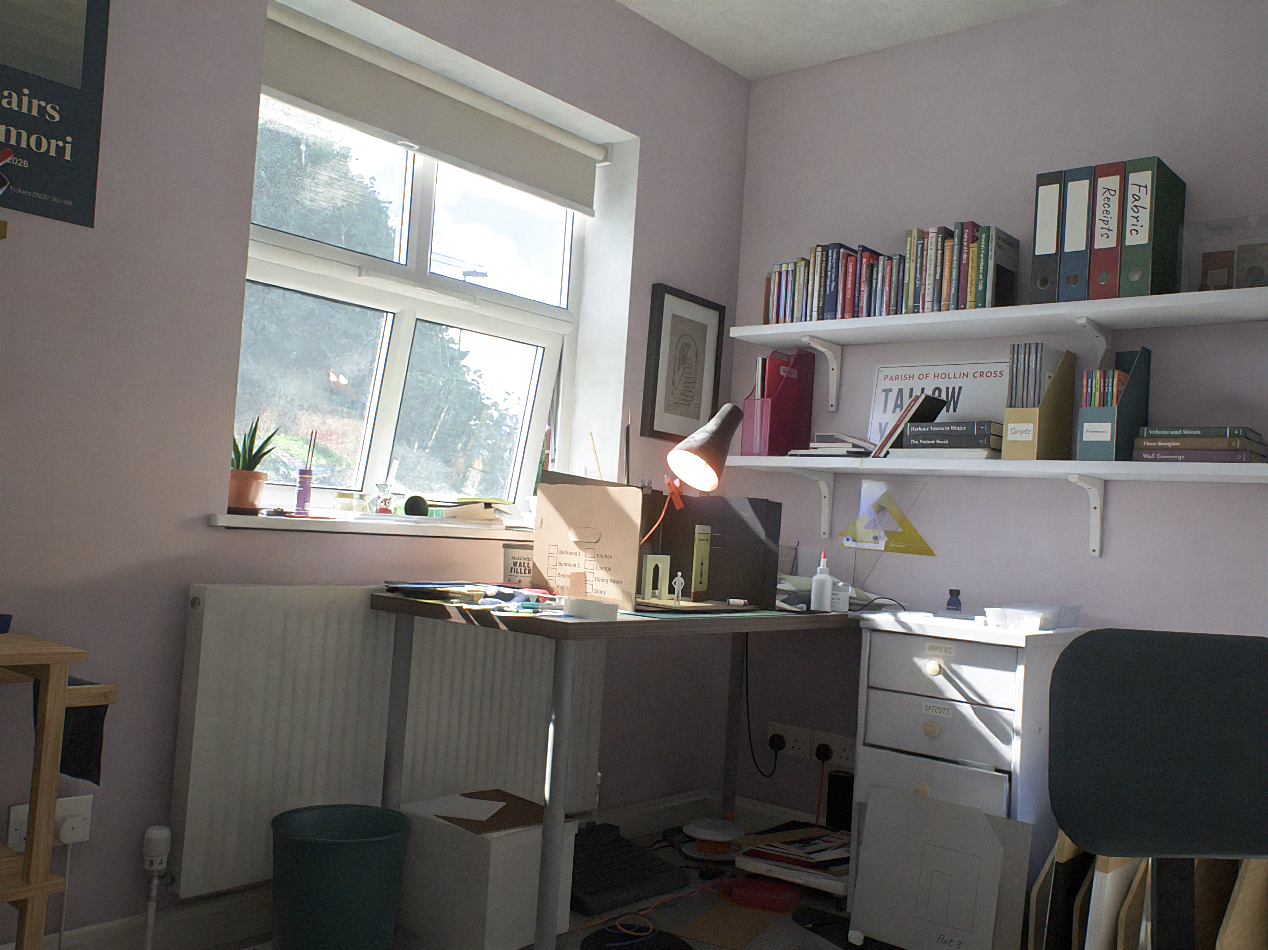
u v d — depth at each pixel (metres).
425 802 2.612
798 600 2.953
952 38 3.319
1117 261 2.727
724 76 3.663
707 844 3.198
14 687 2.073
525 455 3.445
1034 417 2.826
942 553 3.215
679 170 3.499
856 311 3.230
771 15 3.291
